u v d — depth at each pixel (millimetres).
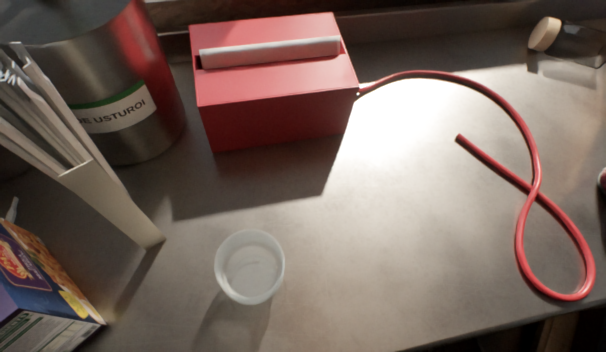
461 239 400
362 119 470
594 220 422
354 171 432
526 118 490
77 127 270
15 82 209
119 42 288
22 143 242
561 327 1090
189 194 403
